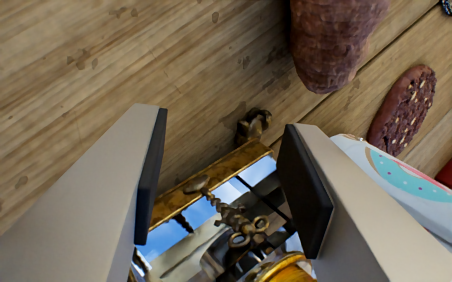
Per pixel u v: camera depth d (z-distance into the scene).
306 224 0.069
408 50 0.285
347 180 0.067
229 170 0.176
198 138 0.179
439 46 0.320
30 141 0.127
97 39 0.126
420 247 0.052
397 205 0.062
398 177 0.222
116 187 0.054
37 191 0.137
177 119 0.165
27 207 0.138
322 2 0.149
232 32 0.163
